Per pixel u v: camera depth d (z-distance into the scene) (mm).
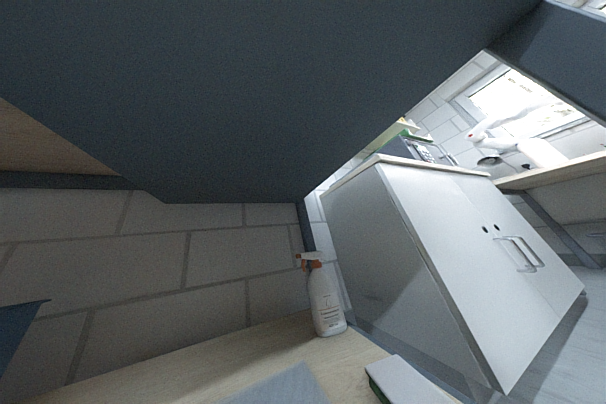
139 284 440
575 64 124
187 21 123
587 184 912
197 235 549
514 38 151
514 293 408
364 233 544
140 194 548
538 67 140
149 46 134
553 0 133
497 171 1272
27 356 329
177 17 120
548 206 1028
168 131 225
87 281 408
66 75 147
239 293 512
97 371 350
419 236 381
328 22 134
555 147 1038
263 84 177
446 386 232
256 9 121
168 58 144
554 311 436
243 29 131
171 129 222
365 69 175
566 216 972
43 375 325
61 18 114
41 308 363
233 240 584
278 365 293
